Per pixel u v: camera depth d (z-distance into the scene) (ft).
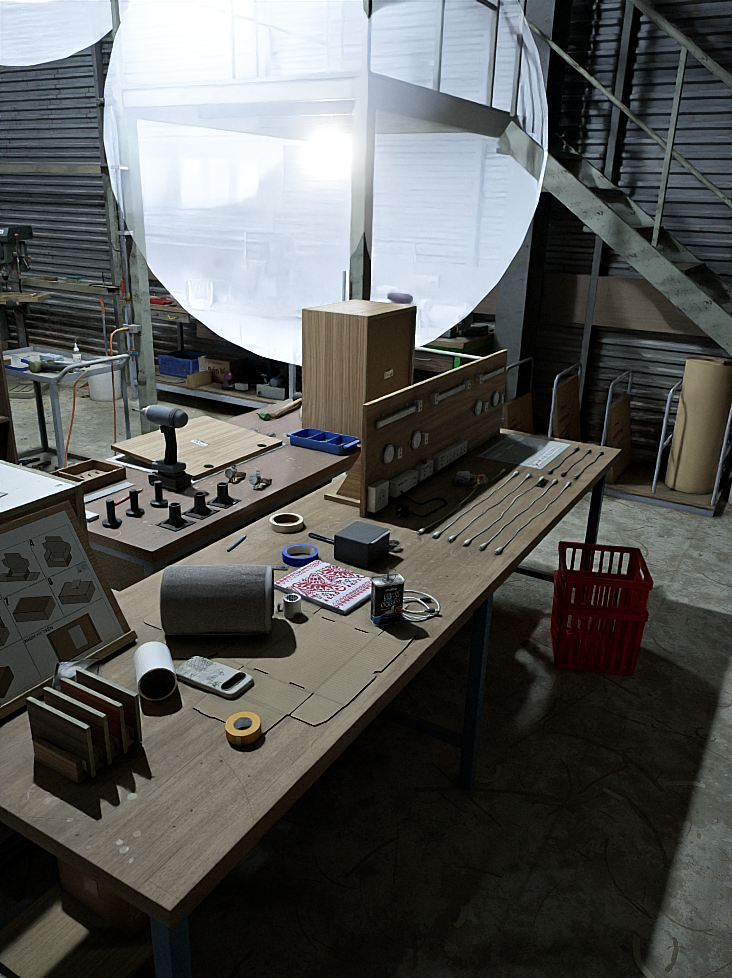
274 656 5.438
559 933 6.346
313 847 7.111
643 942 6.291
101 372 13.884
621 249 13.761
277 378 19.886
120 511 7.672
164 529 7.294
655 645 10.558
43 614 5.110
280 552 7.048
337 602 6.094
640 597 9.771
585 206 13.855
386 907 6.531
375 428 7.677
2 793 4.148
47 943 5.477
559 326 17.837
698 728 8.900
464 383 9.329
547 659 10.156
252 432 9.960
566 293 17.227
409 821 7.442
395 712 8.119
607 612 9.550
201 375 21.150
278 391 19.897
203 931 6.269
